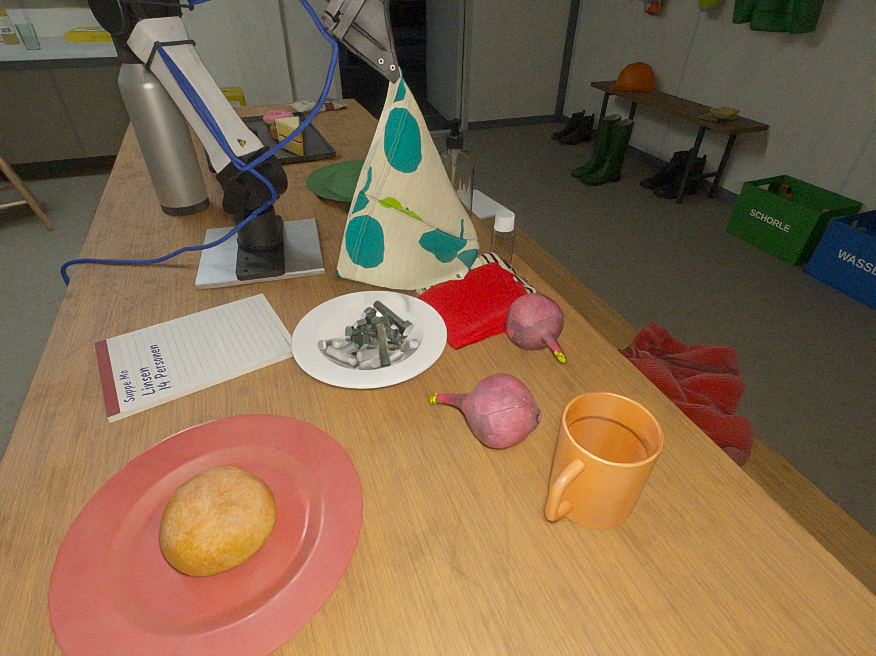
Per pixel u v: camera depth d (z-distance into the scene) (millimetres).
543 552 416
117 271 762
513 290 685
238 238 792
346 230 648
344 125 1421
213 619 364
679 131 3139
